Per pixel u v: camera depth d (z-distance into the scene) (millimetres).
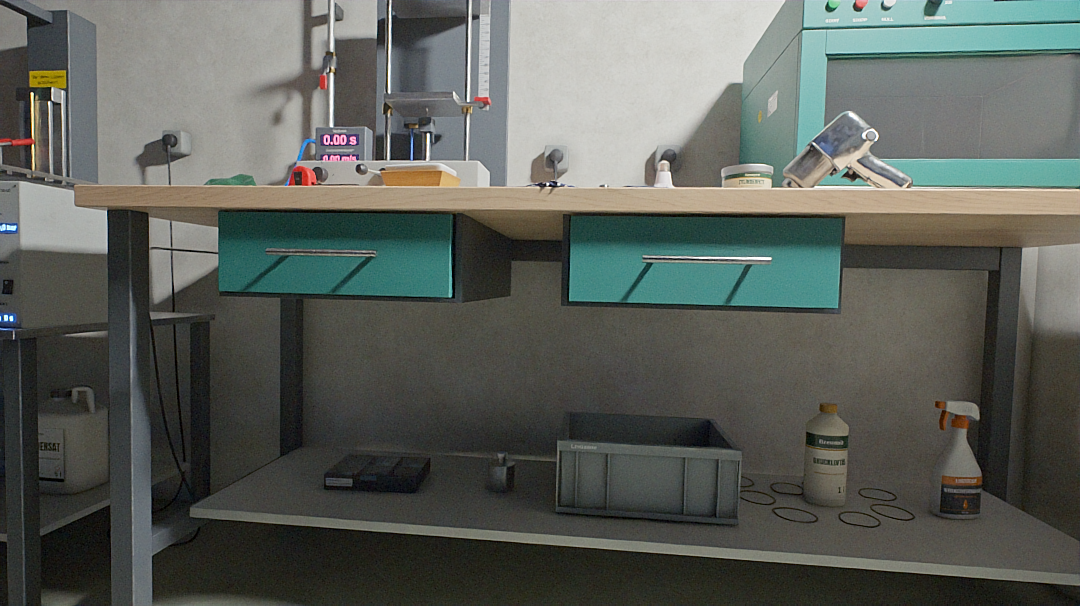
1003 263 1502
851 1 1112
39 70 1721
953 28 1094
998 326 1511
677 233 970
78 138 1748
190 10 1835
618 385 1728
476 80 1603
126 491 1142
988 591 1457
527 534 1214
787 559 1153
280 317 1746
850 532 1255
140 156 1878
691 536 1215
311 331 1836
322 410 1844
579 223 988
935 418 1627
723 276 964
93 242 1359
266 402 1865
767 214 954
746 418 1689
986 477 1535
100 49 1877
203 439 1780
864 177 1024
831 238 941
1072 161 1084
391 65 1630
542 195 979
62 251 1281
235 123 1834
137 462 1151
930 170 1110
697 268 968
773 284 955
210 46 1832
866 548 1179
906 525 1299
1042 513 1535
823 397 1661
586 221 987
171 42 1847
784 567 1557
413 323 1795
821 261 945
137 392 1146
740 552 1163
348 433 1837
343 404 1834
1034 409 1573
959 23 1093
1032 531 1283
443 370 1790
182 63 1846
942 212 906
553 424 1757
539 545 1652
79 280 1326
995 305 1520
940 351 1618
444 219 1016
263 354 1859
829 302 946
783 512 1357
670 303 977
